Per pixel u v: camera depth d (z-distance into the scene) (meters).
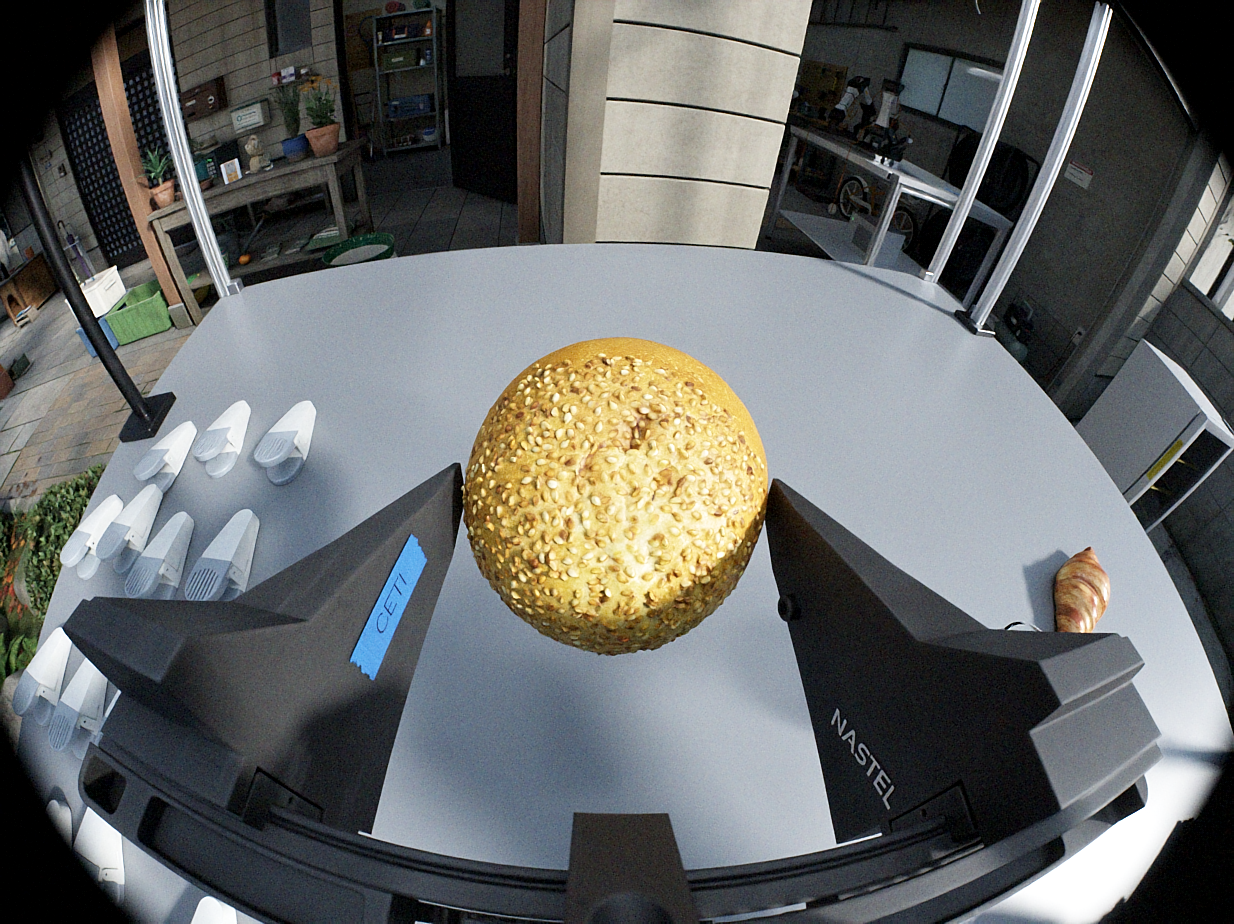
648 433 0.087
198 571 0.204
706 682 0.232
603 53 0.572
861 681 0.066
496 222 2.658
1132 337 1.459
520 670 0.228
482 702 0.213
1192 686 0.189
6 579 0.626
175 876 0.096
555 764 0.196
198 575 0.203
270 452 0.271
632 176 0.775
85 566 0.194
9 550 0.702
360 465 0.306
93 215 1.957
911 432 0.390
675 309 0.482
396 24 3.283
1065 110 0.296
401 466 0.310
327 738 0.052
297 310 0.443
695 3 0.512
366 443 0.320
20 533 0.769
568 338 0.427
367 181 3.495
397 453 0.317
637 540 0.083
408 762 0.185
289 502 0.277
